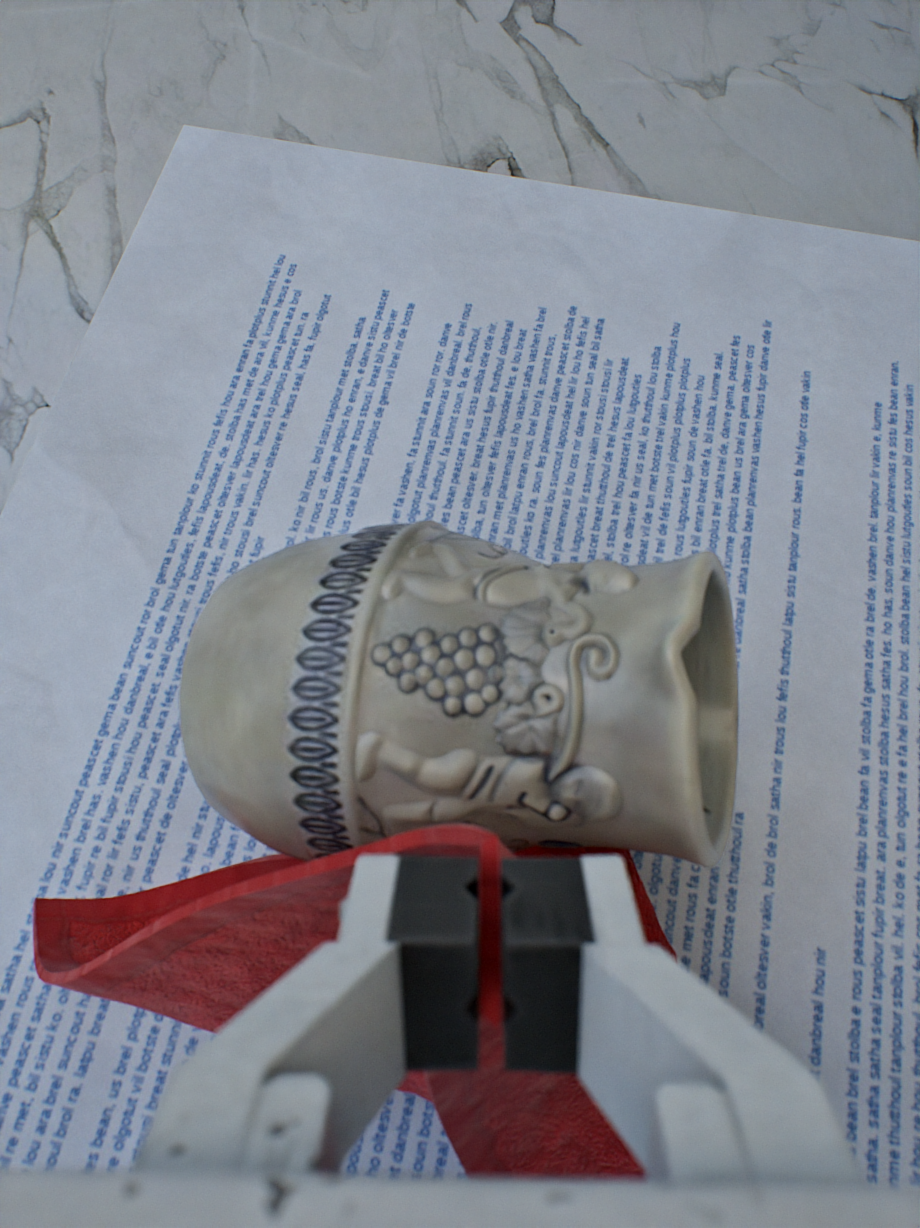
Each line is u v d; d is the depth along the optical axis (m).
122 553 0.245
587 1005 0.084
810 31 0.329
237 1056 0.069
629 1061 0.079
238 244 0.288
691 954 0.205
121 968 0.164
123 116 0.312
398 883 0.093
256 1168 0.060
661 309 0.278
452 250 0.287
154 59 0.323
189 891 0.206
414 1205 0.050
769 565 0.243
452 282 0.282
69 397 0.265
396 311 0.277
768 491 0.252
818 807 0.218
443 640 0.147
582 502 0.251
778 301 0.279
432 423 0.261
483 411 0.263
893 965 0.204
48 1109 0.193
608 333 0.274
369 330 0.275
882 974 0.203
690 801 0.135
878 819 0.217
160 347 0.272
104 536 0.247
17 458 0.257
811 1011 0.200
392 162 0.302
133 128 0.309
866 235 0.290
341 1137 0.080
